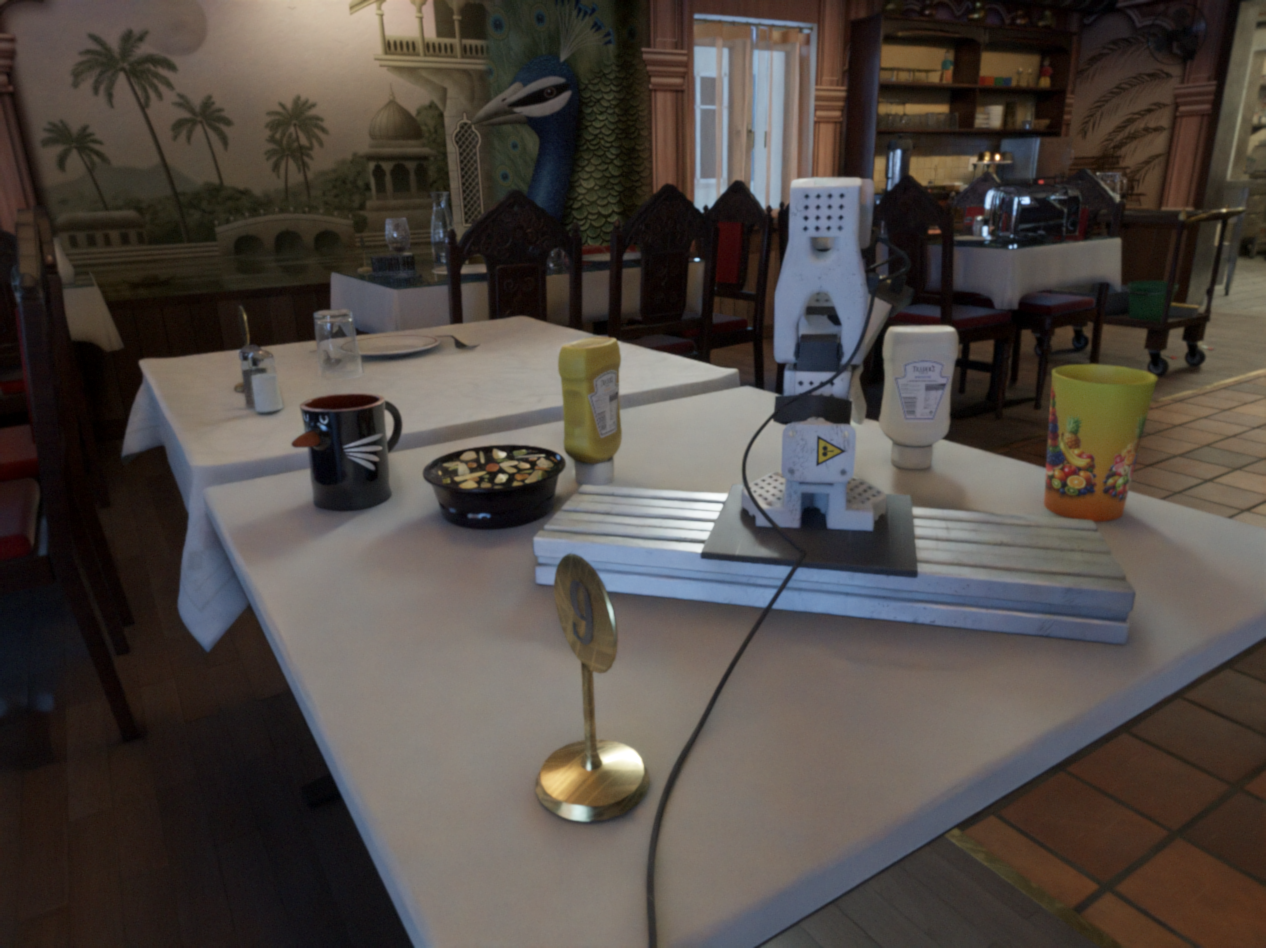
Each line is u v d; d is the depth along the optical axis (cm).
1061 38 617.0
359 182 414.3
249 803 155.4
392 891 40.3
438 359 154.7
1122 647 56.1
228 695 188.8
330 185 407.7
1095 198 392.7
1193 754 160.7
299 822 150.4
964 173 633.0
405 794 44.6
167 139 368.4
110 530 283.5
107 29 347.8
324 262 415.3
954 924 126.0
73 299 298.5
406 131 419.7
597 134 473.6
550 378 137.2
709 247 299.9
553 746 48.1
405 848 41.0
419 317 269.6
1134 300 448.4
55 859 143.7
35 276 150.9
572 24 449.9
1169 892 130.5
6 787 161.6
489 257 255.4
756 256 554.6
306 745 171.1
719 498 72.8
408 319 267.8
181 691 190.9
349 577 69.6
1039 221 361.7
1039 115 653.9
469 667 56.2
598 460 87.3
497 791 44.7
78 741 174.5
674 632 59.7
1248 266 886.6
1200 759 159.3
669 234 288.3
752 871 39.0
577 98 462.0
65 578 159.8
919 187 335.6
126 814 153.6
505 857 40.3
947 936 124.1
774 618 61.1
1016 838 141.9
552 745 48.2
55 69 342.3
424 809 43.5
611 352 85.7
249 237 395.1
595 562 66.0
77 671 200.2
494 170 448.1
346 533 78.5
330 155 404.3
